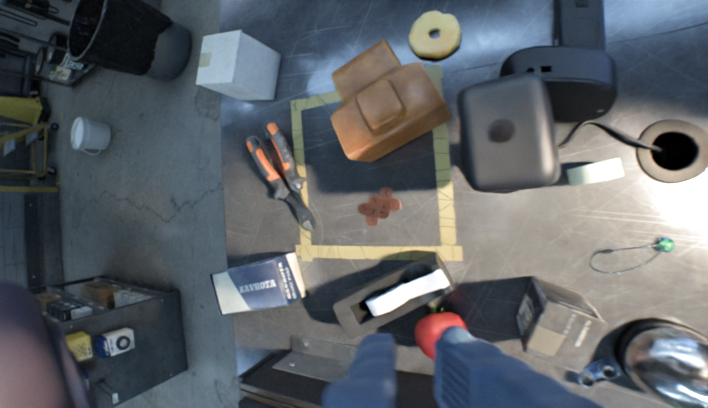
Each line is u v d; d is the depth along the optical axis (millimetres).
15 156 3851
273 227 516
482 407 109
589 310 244
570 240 316
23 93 3681
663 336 243
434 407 310
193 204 2072
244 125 559
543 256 329
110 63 1807
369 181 440
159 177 2278
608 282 292
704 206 253
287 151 485
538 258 332
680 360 228
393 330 411
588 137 312
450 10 394
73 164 3119
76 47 1815
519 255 343
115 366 1611
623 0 292
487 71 370
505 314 345
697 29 261
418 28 405
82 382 51
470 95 224
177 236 2144
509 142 204
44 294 2056
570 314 240
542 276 328
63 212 3226
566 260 316
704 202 253
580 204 313
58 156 3375
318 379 397
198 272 2024
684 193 261
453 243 381
